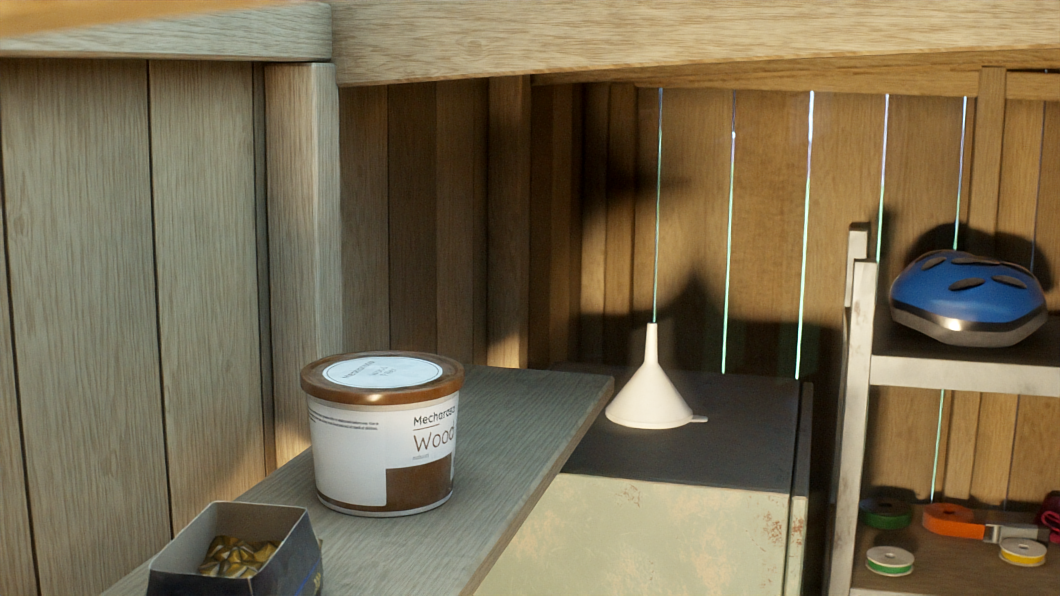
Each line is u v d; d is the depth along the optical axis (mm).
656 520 1215
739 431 1387
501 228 1500
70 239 657
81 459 678
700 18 821
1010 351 1643
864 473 2098
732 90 2037
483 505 772
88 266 676
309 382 742
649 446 1328
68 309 659
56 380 651
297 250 896
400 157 1183
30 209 619
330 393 727
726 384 1603
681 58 830
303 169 882
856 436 1644
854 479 1656
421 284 1270
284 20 817
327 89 889
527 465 854
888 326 1811
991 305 1663
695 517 1203
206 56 718
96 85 671
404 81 892
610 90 2050
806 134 2016
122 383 718
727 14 815
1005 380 1572
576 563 1249
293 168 884
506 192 1489
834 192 2021
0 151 595
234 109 838
